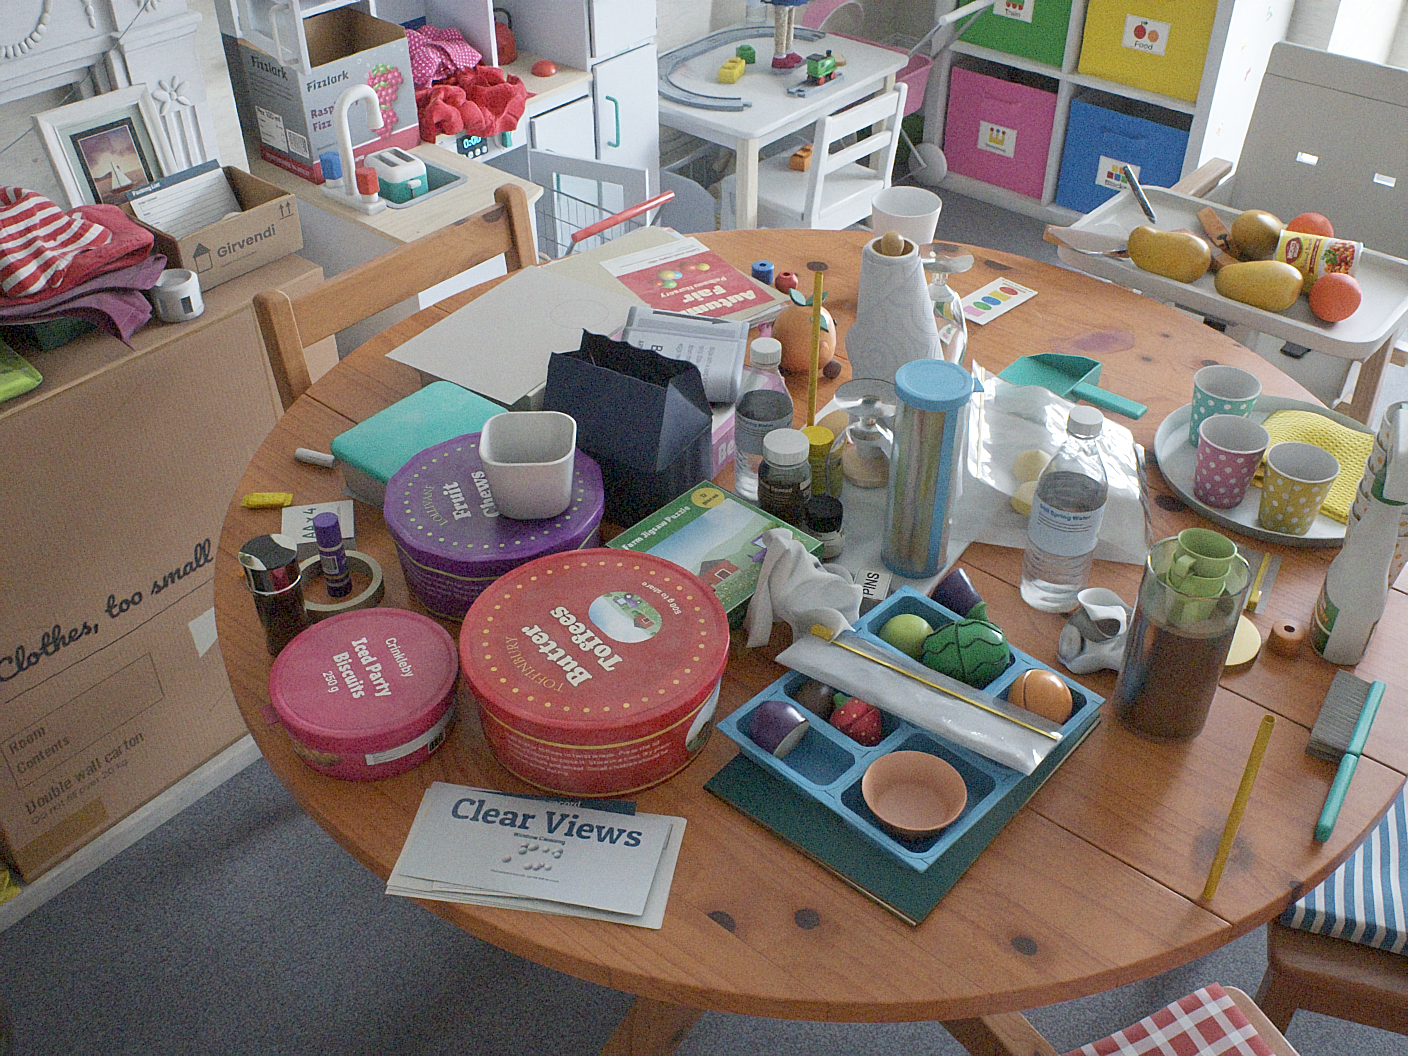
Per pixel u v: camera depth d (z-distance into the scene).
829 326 1.673
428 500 1.364
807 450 1.413
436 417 1.540
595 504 1.358
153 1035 1.867
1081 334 1.794
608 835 1.154
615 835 1.154
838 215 3.246
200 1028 1.875
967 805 1.171
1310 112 2.180
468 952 1.967
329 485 1.543
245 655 1.332
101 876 2.070
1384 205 2.159
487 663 1.180
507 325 1.712
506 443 1.366
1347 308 1.815
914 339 1.456
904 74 3.755
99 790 2.042
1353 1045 1.853
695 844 1.155
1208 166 2.255
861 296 1.462
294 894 2.045
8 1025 1.385
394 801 1.191
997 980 1.054
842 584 1.305
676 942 1.081
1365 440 1.574
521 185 2.473
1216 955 1.962
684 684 1.161
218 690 2.150
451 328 1.706
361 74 2.448
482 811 1.178
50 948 1.973
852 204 3.268
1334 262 1.856
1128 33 3.384
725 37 3.501
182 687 2.090
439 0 2.820
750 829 1.167
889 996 1.044
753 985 1.051
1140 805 1.187
